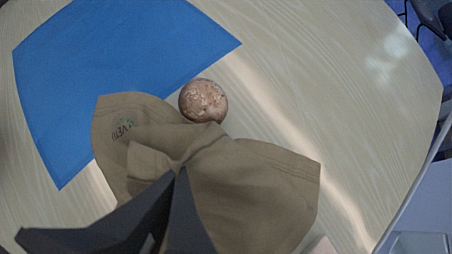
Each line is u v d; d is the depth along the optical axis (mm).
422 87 295
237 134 206
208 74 219
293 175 201
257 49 238
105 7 229
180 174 97
